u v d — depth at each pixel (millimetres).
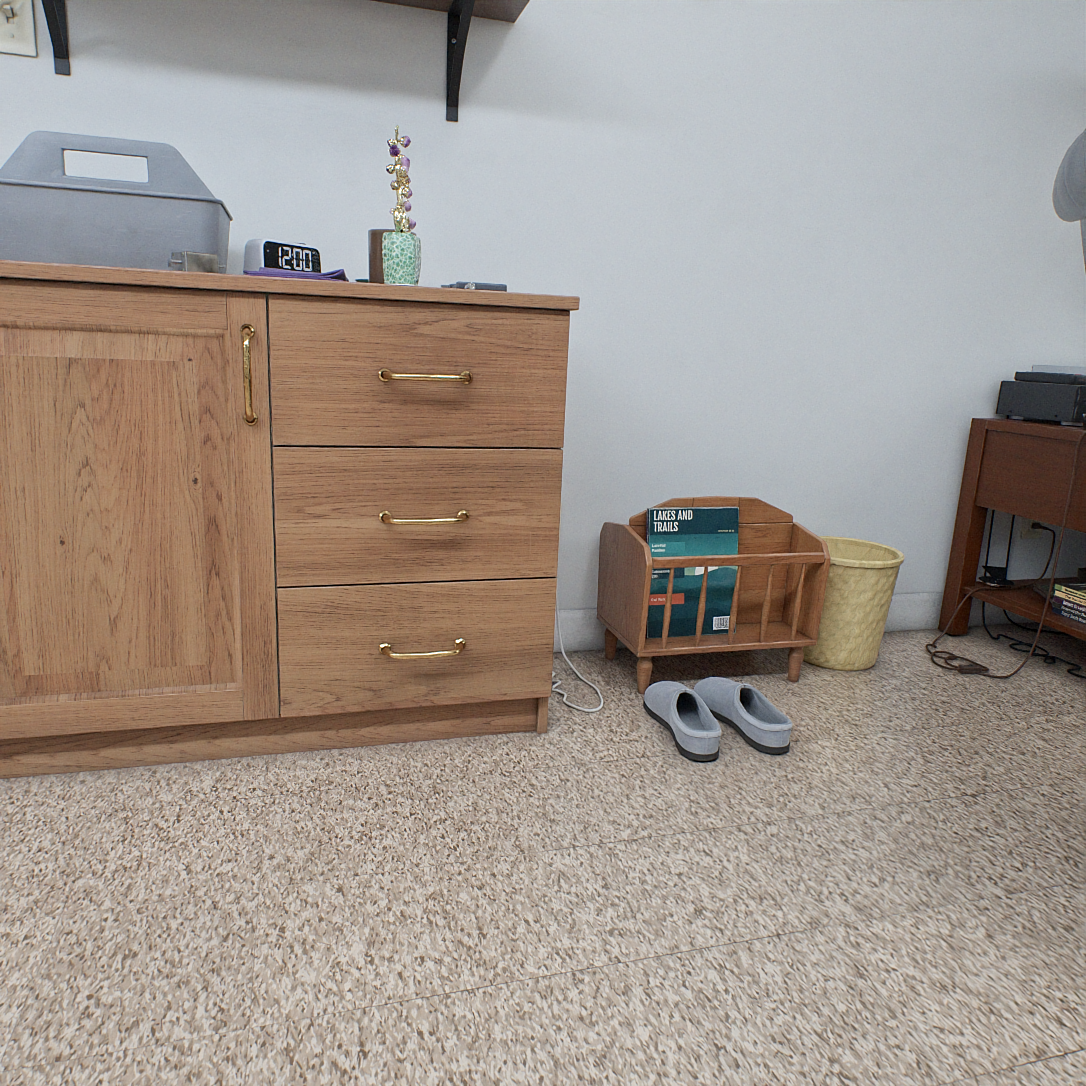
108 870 1087
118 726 1291
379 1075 803
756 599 1858
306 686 1359
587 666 1854
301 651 1343
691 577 1757
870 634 1871
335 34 1523
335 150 1568
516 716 1514
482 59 1601
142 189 1324
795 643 1770
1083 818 1318
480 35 1591
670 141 1738
